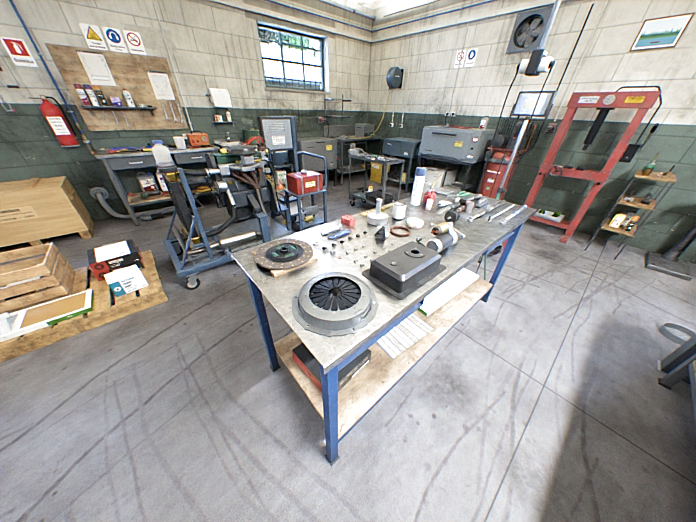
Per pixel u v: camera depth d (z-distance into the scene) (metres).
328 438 0.951
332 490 1.012
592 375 1.492
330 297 0.802
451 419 1.257
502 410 1.302
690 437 1.217
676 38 2.294
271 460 1.092
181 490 0.999
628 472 1.090
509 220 1.421
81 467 1.053
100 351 1.541
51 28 2.387
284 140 2.663
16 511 0.936
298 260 0.939
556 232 3.289
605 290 2.224
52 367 1.441
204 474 1.044
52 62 2.473
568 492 1.027
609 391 1.409
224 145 3.526
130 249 2.060
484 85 3.573
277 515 0.946
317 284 0.803
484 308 1.976
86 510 0.943
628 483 1.057
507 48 3.229
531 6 2.914
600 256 2.760
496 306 2.000
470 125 3.899
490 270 2.454
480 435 1.199
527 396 1.371
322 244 1.110
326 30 4.039
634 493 1.030
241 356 1.538
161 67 2.982
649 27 2.381
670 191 2.633
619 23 2.511
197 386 1.368
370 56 4.829
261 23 3.549
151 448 1.117
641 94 2.309
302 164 4.219
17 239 2.441
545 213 3.346
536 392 1.392
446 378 1.450
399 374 1.254
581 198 3.195
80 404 1.270
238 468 1.065
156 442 1.138
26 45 2.337
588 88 2.823
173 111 3.221
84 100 2.642
